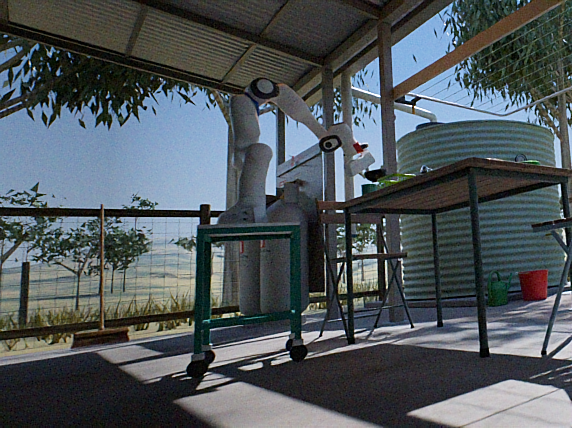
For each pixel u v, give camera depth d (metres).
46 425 1.301
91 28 3.943
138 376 2.010
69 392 1.781
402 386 1.370
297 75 4.784
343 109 4.480
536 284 4.256
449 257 4.734
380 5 3.678
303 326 3.767
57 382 2.053
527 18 2.665
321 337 2.853
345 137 2.471
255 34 4.060
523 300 4.385
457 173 1.873
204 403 1.389
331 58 4.298
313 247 4.332
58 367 2.584
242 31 3.957
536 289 4.253
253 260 4.416
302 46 4.255
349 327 2.428
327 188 4.214
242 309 4.367
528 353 1.703
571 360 1.512
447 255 4.757
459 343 2.096
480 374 1.432
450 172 1.892
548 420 0.953
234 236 2.268
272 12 3.753
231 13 3.756
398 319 3.337
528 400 1.111
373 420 1.064
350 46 4.039
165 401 1.466
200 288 1.883
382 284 5.854
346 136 2.473
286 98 2.327
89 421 1.301
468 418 1.014
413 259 5.003
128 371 2.185
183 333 4.215
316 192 4.354
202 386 1.654
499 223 4.792
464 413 1.053
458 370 1.521
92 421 1.298
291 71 4.686
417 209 2.837
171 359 2.474
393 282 3.361
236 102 2.179
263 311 3.977
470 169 1.808
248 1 3.627
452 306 4.356
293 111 2.351
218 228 1.952
